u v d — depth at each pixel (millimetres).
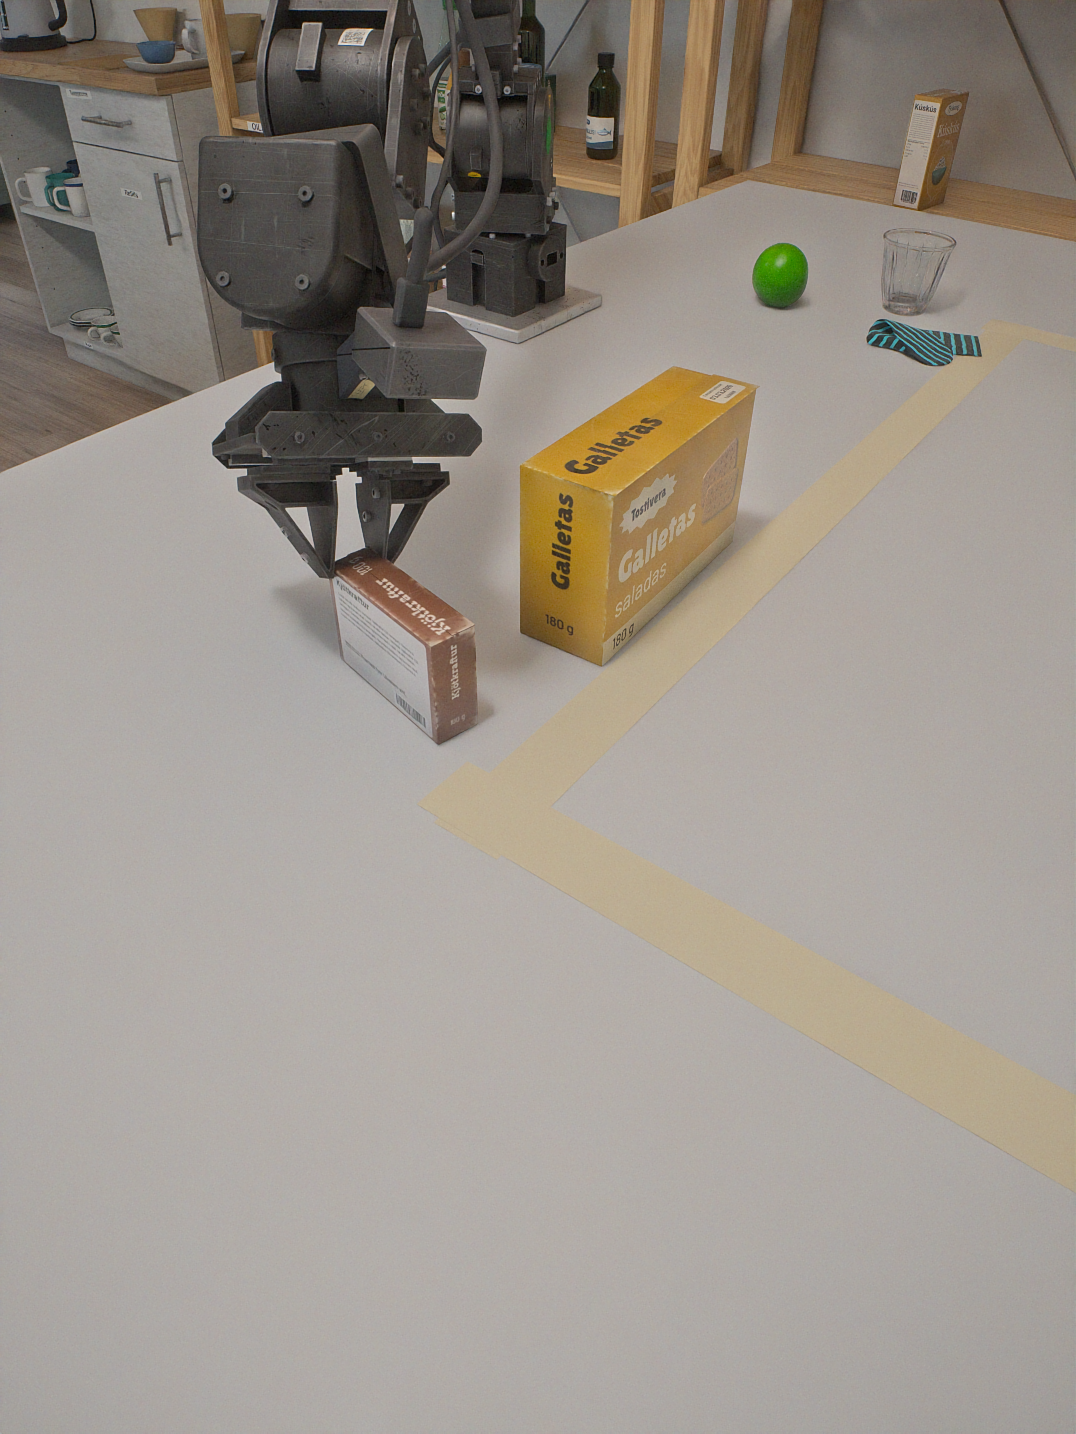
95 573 610
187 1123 344
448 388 401
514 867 434
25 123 2832
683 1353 291
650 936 406
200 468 716
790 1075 360
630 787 472
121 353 2982
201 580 605
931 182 1462
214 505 675
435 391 399
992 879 430
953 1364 288
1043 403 820
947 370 871
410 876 430
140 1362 287
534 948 402
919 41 1598
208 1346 291
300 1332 294
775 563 624
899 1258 311
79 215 2796
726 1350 291
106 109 2389
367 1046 368
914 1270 308
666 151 1869
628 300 1001
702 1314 299
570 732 501
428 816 457
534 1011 380
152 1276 305
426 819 456
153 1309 298
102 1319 295
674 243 1158
